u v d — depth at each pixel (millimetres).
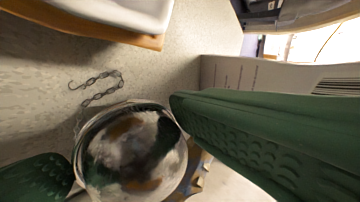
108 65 72
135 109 61
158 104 72
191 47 126
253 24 2012
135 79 91
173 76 120
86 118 70
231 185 460
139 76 93
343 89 57
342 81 56
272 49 3153
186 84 139
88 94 68
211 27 141
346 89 56
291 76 72
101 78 69
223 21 158
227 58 114
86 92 66
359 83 54
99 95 74
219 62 123
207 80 144
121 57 77
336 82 57
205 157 155
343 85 56
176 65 118
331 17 1286
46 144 54
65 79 54
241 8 1914
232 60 110
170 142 53
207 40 143
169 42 103
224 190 420
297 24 1463
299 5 857
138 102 61
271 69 83
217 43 162
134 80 90
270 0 1350
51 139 55
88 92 67
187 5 102
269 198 409
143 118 55
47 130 53
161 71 107
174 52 111
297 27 1458
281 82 79
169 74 115
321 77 60
